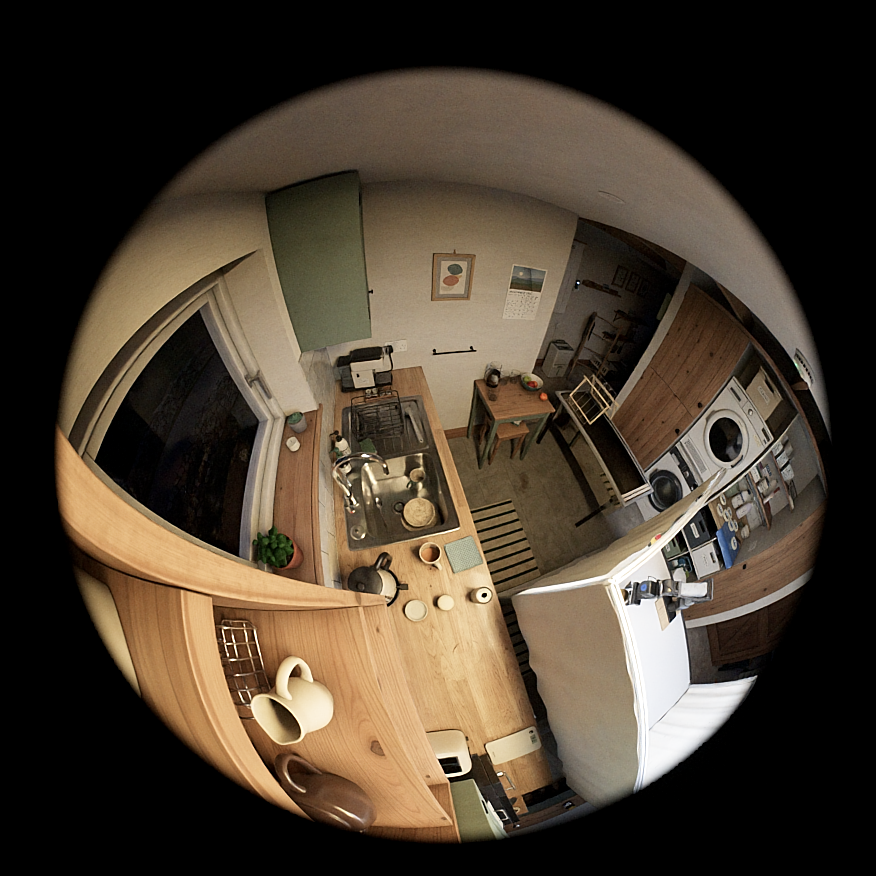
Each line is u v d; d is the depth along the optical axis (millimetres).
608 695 252
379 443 1242
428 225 847
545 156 183
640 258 1693
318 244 526
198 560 50
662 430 1586
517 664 676
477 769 300
